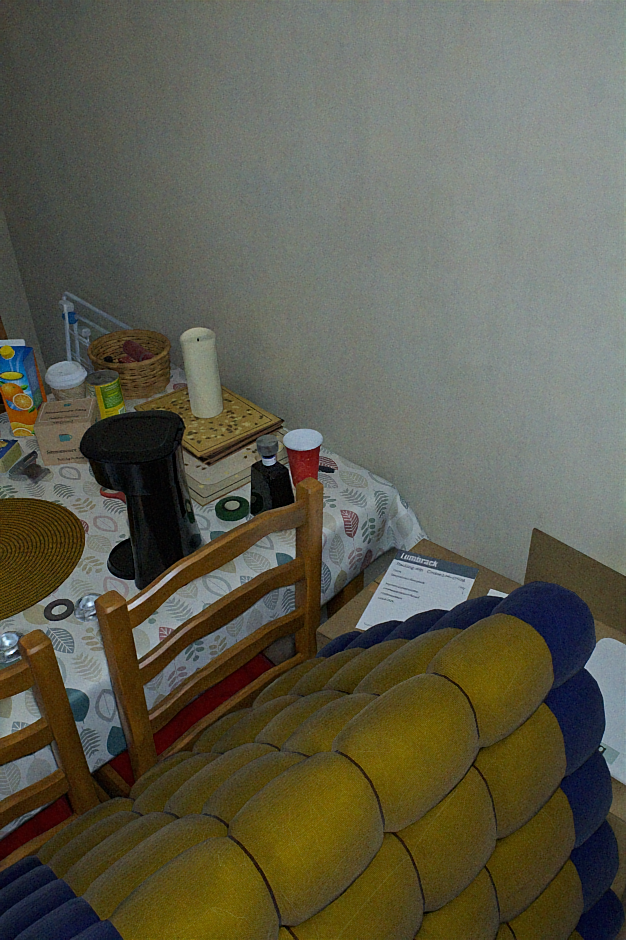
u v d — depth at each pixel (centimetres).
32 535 149.9
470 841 67.7
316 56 134.0
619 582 128.7
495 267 123.1
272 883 55.5
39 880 75.6
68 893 67.3
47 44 204.2
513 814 72.2
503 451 137.9
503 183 115.8
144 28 168.7
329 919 60.0
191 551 136.9
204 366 171.0
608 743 104.1
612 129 100.2
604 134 101.3
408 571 136.9
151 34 167.6
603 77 98.4
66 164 224.1
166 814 74.6
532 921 78.6
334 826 57.5
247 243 171.7
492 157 115.4
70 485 164.1
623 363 112.6
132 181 199.2
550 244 113.9
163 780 85.6
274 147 151.9
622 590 128.9
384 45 122.2
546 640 72.2
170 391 196.8
